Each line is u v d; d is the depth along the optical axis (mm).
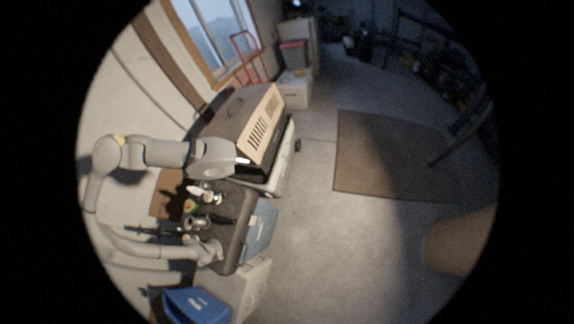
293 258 876
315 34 1345
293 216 1057
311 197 1107
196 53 560
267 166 777
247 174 865
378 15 2216
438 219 625
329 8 2799
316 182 1165
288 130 996
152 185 504
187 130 711
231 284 475
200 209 530
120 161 105
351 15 2799
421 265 509
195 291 384
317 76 2155
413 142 1094
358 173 1105
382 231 811
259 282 644
